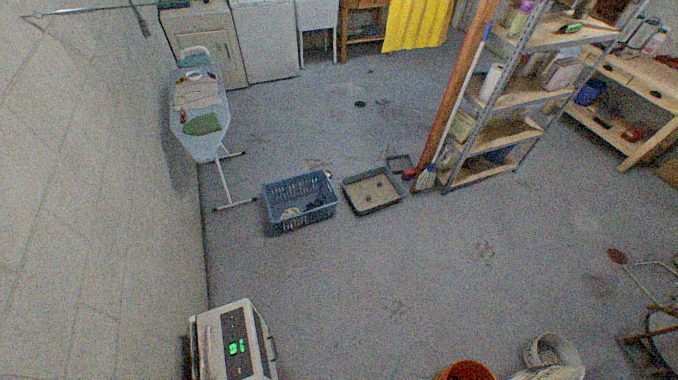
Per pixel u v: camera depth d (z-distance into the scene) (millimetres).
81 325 775
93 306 842
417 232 2369
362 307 1970
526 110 2426
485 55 4469
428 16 1349
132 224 1208
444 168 2651
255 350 1257
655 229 2471
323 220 2412
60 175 852
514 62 1634
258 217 2408
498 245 2317
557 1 5849
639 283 2131
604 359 1811
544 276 2160
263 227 2348
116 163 1212
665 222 2523
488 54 4495
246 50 3337
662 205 2648
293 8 3183
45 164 803
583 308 2015
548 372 1398
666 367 1614
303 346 1804
